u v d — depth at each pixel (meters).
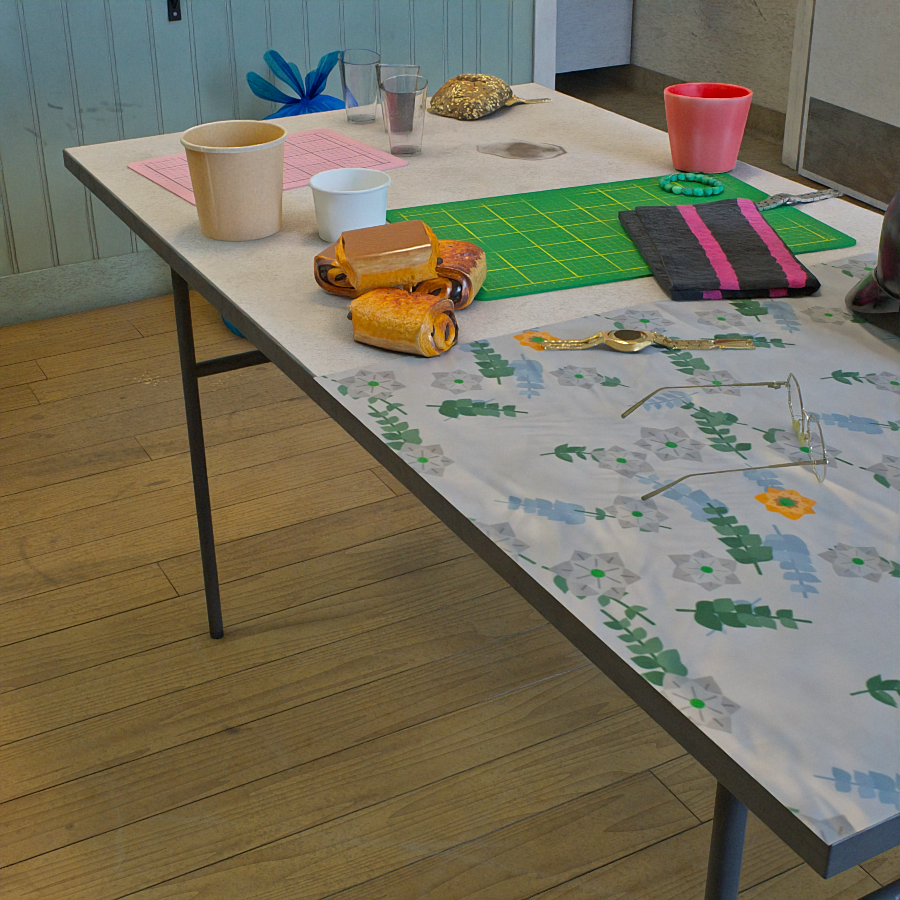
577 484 1.033
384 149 1.846
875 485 1.027
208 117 3.285
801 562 0.935
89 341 3.160
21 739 1.922
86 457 2.660
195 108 3.263
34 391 2.926
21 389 2.935
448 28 3.491
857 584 0.910
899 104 3.783
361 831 1.757
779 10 4.440
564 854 1.718
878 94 3.850
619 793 1.815
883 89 3.828
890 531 0.969
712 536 0.965
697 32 4.826
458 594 2.233
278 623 2.166
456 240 1.388
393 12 3.402
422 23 3.451
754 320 1.310
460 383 1.191
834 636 0.859
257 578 2.280
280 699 1.997
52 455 2.669
